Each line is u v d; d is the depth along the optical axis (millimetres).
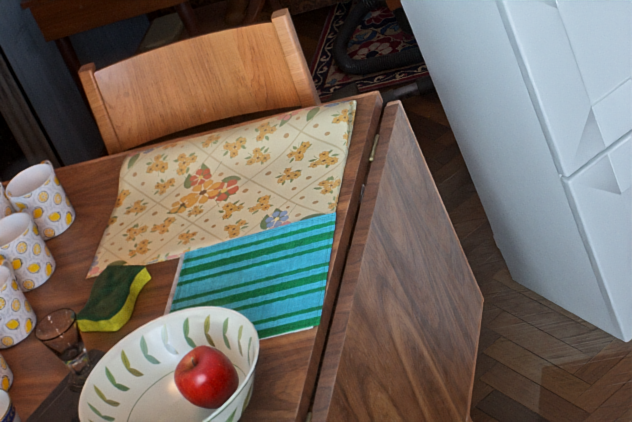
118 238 2089
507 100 2555
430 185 2283
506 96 2549
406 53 3825
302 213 1998
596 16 2495
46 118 3594
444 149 3482
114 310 1898
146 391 1733
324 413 1693
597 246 2634
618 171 2615
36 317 1991
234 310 1864
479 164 2805
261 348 1787
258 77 2359
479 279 3043
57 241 2142
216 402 1658
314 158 2099
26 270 2033
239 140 2176
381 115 3695
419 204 2208
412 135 2248
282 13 2306
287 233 1969
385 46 3972
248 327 1691
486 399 2742
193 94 2391
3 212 2143
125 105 2395
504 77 2513
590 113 2537
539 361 2786
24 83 3521
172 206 2115
